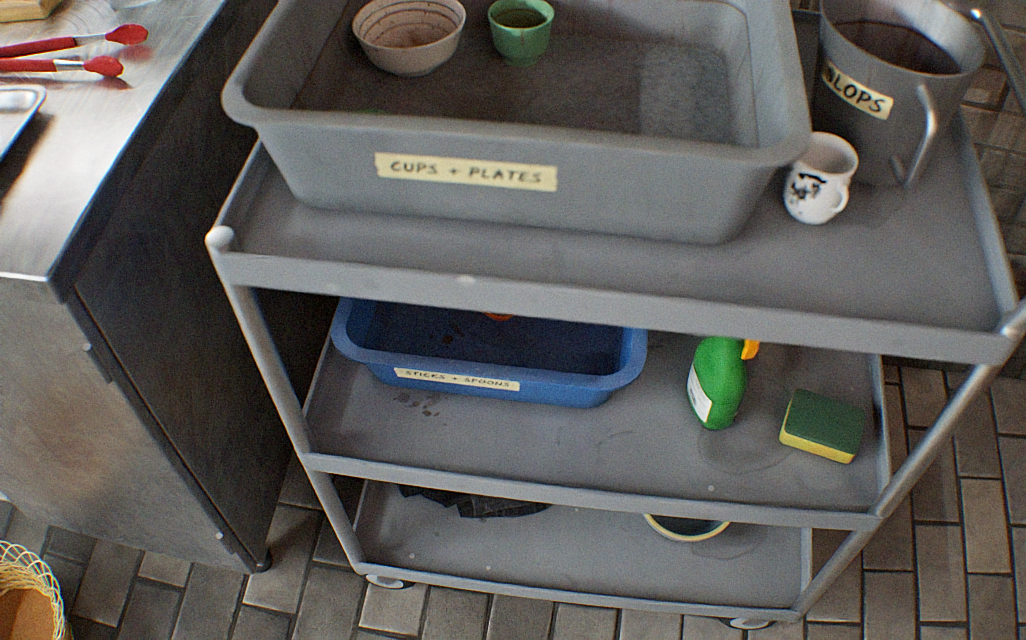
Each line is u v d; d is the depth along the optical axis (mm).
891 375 1660
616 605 1240
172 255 937
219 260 711
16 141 803
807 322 664
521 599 1397
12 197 748
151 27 921
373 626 1367
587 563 1281
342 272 699
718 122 828
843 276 713
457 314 1127
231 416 1154
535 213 725
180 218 946
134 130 801
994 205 1289
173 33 909
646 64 887
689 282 709
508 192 705
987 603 1348
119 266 823
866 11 773
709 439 1015
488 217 740
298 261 698
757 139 729
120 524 1217
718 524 1268
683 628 1362
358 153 686
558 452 1007
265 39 717
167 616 1364
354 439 1019
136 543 1279
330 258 729
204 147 981
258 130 683
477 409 1044
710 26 892
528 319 1121
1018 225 1313
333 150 686
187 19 926
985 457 1534
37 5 940
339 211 763
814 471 984
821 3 714
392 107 845
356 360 969
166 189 902
